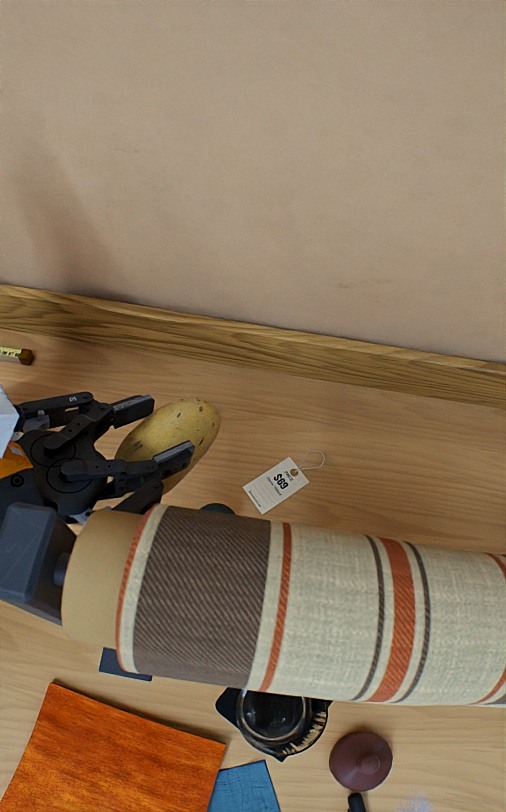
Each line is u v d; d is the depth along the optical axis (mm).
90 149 497
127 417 419
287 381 740
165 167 509
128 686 516
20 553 211
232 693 518
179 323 669
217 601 200
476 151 446
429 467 689
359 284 617
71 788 443
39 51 400
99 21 375
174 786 452
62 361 718
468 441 717
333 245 570
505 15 339
